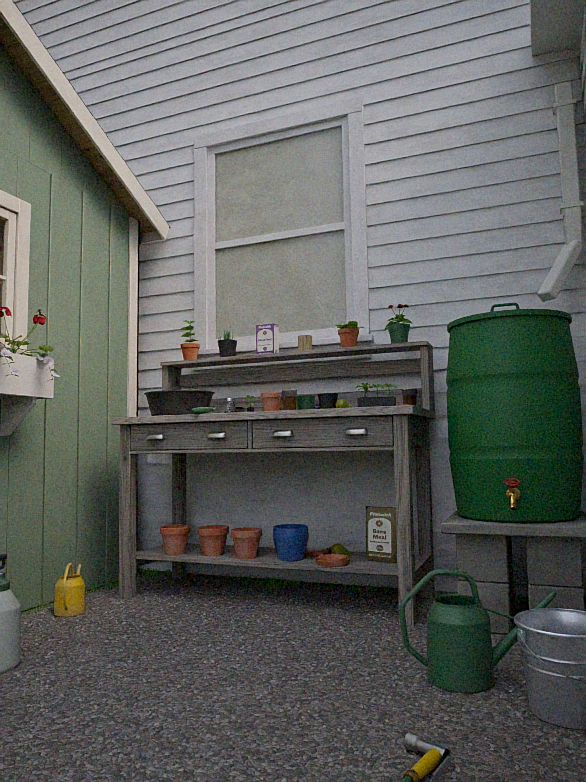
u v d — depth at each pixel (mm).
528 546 2238
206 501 3451
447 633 1756
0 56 2722
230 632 2340
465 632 1741
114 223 3412
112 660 2044
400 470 2444
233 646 2172
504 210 2967
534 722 1531
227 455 3427
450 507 2943
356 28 3338
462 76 3095
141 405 3672
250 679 1859
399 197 3168
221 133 3597
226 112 3617
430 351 2917
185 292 3628
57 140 3038
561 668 1494
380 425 2495
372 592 2941
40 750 1429
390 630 2329
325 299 3308
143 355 3704
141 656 2081
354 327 3013
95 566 3143
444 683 1747
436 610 1807
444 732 1490
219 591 3016
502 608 2254
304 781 1281
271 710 1635
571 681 1485
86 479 3115
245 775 1309
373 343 3159
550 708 1515
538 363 2245
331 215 3335
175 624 2456
